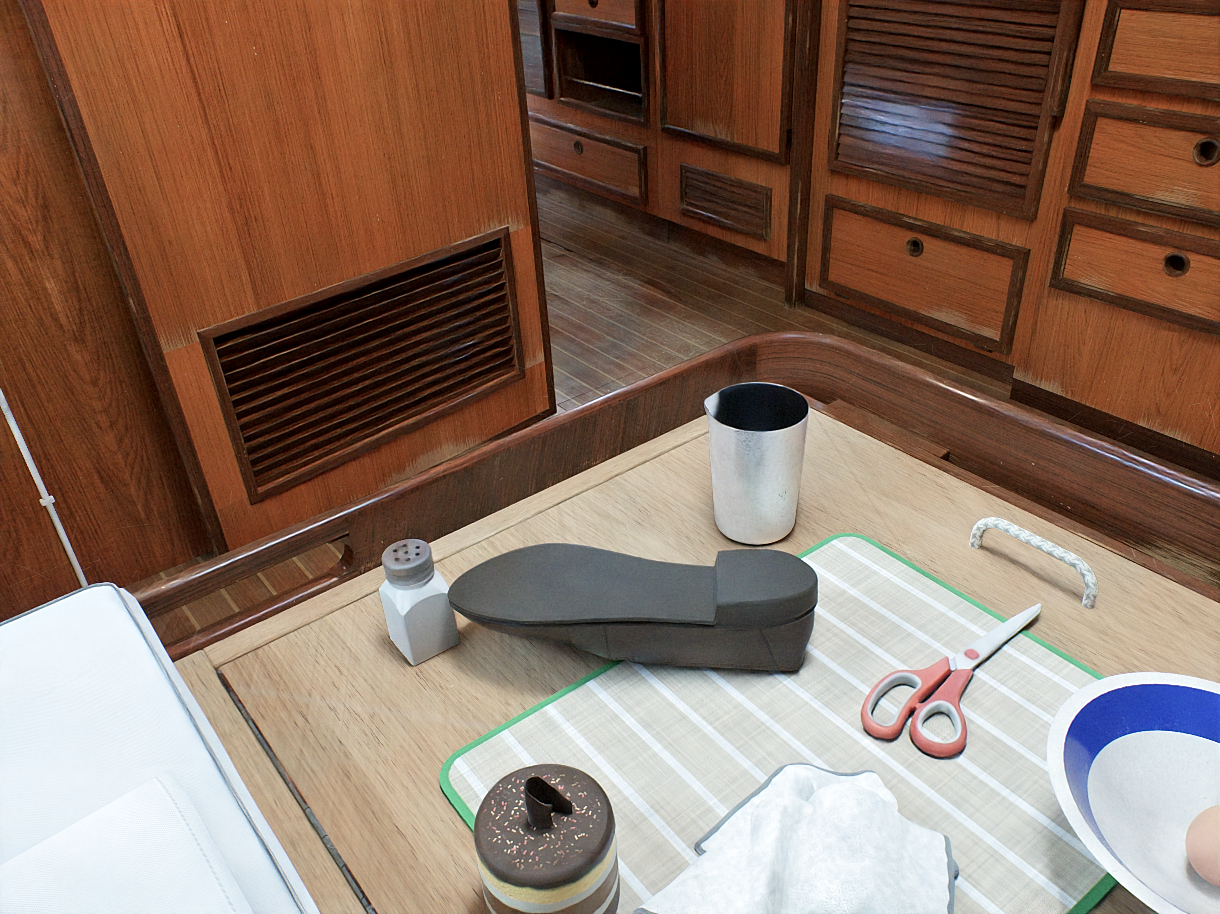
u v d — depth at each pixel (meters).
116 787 0.583
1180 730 0.664
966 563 0.902
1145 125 1.639
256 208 1.462
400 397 1.777
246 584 1.659
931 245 2.103
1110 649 0.805
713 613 0.759
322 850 0.680
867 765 0.712
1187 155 1.607
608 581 0.784
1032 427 0.974
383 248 1.636
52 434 1.501
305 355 1.703
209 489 1.572
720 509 0.933
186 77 1.333
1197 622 0.827
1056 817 0.671
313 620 0.881
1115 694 0.663
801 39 2.147
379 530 0.924
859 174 2.175
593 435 1.050
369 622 0.872
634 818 0.683
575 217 3.134
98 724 0.625
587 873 0.574
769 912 0.597
